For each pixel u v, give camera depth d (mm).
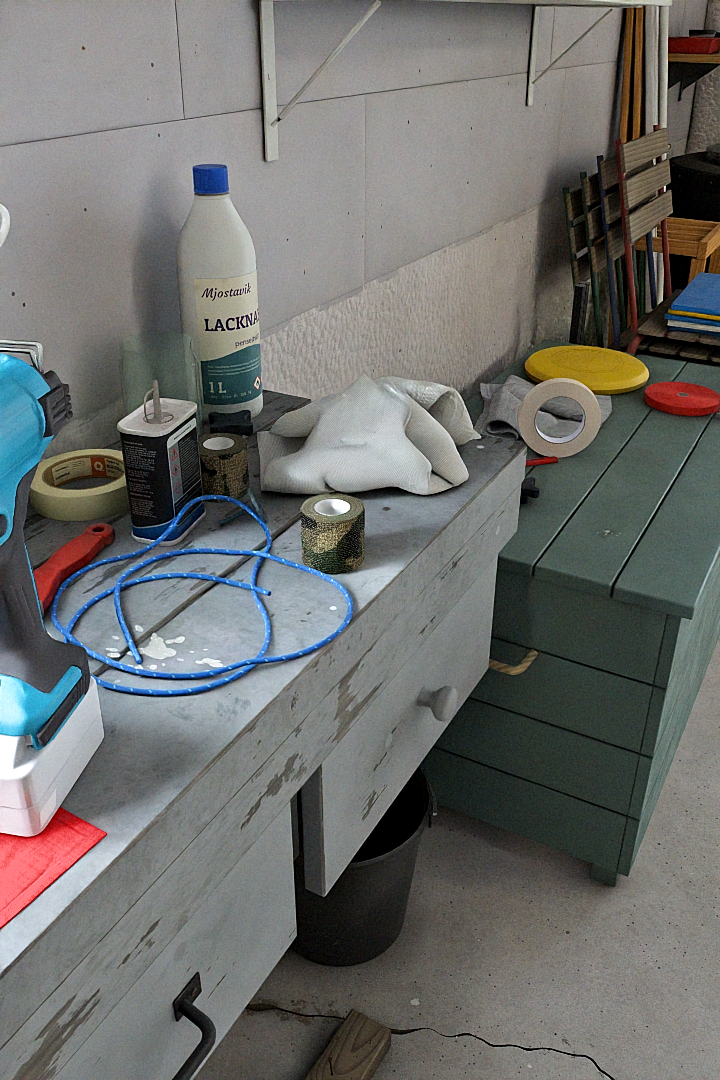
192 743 603
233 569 797
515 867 1471
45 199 868
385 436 908
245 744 619
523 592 1260
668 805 1585
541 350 1908
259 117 1119
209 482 887
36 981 481
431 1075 1178
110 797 561
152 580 775
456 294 1776
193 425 823
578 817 1384
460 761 1452
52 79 842
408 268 1573
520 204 1956
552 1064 1190
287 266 1248
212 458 874
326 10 1186
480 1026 1236
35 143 844
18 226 849
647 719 1251
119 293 984
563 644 1265
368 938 1287
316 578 778
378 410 930
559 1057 1198
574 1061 1193
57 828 538
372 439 915
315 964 1319
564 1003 1265
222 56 1035
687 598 1151
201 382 1042
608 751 1305
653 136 2123
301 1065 1190
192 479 837
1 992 458
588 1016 1248
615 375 1771
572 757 1341
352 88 1284
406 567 796
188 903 607
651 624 1186
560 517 1334
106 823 543
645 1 1539
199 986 661
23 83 815
